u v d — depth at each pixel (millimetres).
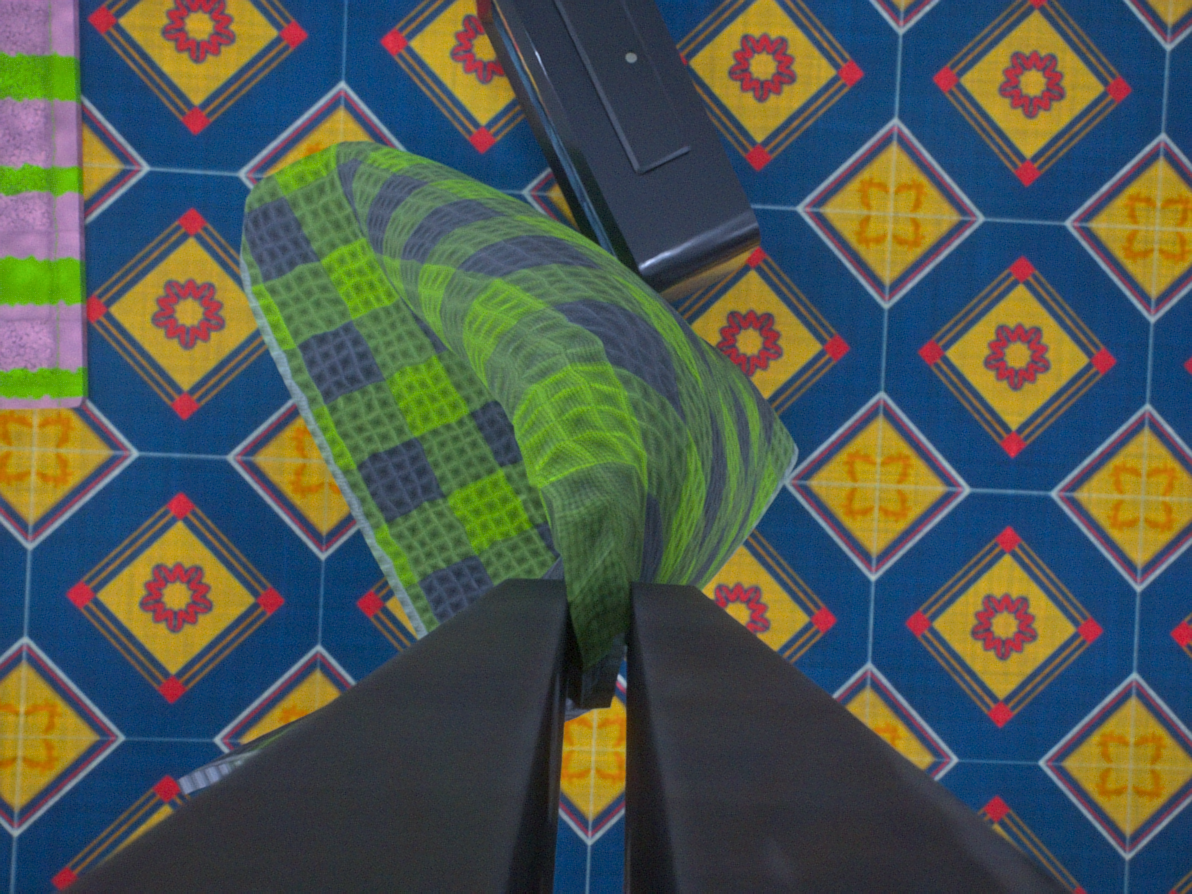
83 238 348
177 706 353
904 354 366
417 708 51
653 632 71
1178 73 371
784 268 363
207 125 351
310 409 351
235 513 353
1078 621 371
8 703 349
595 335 136
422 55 355
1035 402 369
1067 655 371
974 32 367
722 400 228
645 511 106
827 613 366
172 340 351
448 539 354
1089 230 370
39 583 349
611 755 362
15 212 344
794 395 364
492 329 152
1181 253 372
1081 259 370
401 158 293
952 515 368
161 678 352
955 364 367
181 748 353
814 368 364
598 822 362
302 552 355
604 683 84
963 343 368
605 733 361
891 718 368
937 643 368
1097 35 369
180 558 352
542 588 88
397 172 282
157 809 353
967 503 368
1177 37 371
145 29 349
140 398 351
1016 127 368
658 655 64
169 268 351
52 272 344
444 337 199
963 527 368
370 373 352
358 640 356
